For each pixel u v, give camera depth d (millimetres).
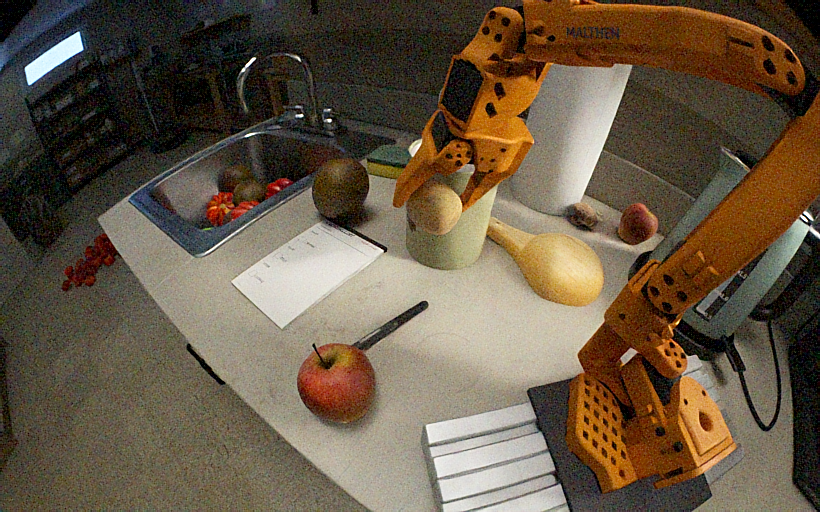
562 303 329
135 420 1104
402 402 263
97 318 1414
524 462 197
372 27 447
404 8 388
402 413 257
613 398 198
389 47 471
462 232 305
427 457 217
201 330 297
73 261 1749
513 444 204
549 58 104
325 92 619
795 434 232
